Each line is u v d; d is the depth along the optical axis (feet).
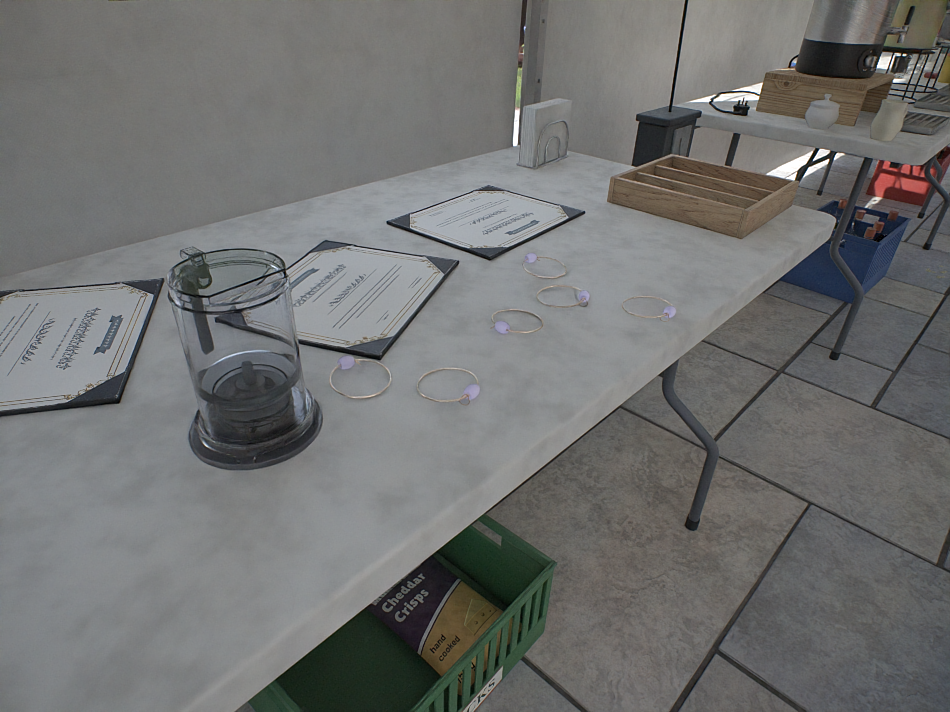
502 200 3.870
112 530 1.599
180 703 1.234
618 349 2.420
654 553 4.645
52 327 2.428
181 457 1.838
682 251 3.278
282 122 4.303
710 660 3.950
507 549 3.926
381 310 2.613
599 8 6.366
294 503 1.694
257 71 4.038
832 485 5.309
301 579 1.487
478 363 2.310
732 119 6.284
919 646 4.052
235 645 1.341
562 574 4.462
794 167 13.948
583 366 2.311
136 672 1.285
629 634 4.075
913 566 4.603
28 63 3.111
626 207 3.857
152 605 1.418
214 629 1.371
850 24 5.924
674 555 4.634
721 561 4.598
